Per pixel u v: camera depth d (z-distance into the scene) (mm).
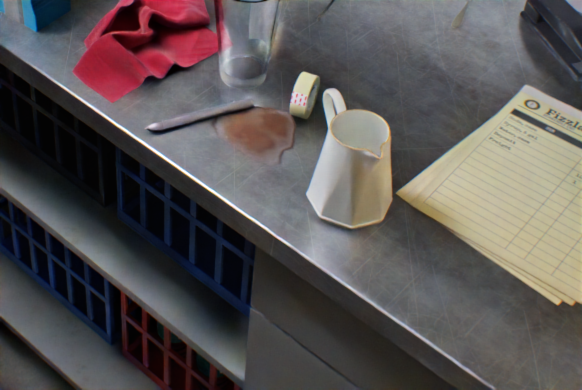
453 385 1111
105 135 1373
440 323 1127
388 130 1183
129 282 1677
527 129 1347
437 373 1120
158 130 1330
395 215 1239
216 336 1605
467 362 1091
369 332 1215
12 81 1812
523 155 1312
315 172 1224
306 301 1275
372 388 1264
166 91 1392
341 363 1285
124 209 1756
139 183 1671
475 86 1413
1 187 1823
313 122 1354
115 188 1791
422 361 1129
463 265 1186
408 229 1224
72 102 1393
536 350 1104
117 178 1713
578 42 1409
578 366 1091
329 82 1412
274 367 1400
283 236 1212
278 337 1358
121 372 1990
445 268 1182
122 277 1684
